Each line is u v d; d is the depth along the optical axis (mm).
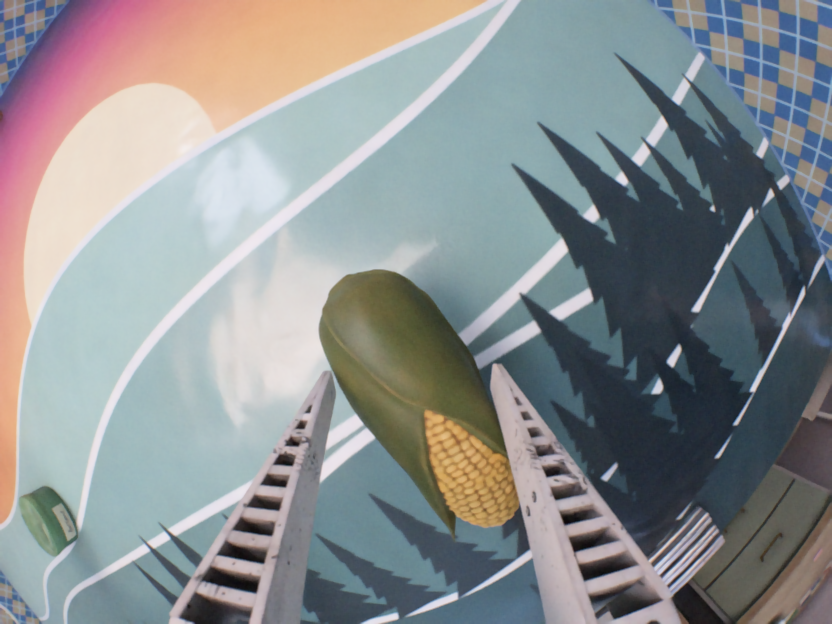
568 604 57
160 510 251
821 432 836
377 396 135
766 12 121
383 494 247
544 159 238
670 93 233
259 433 246
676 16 216
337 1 234
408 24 235
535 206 239
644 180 237
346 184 240
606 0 230
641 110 235
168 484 249
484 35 234
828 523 344
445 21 234
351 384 142
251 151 239
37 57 235
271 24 235
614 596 62
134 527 253
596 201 238
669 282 239
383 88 237
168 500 250
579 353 242
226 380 245
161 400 247
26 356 249
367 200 240
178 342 245
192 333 244
